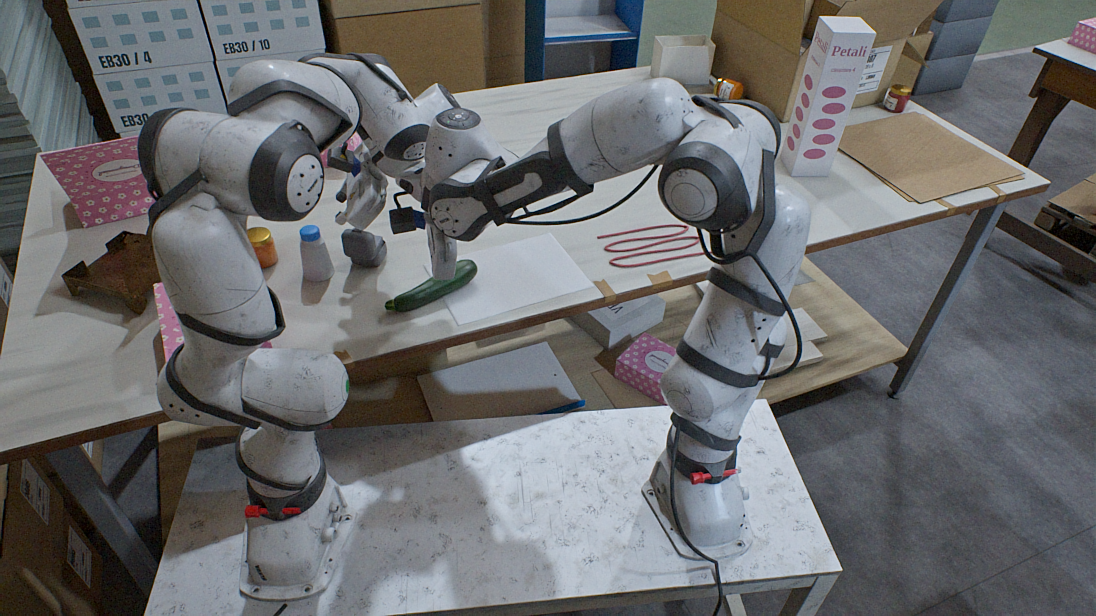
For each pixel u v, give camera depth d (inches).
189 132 31.81
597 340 93.10
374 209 49.87
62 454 48.09
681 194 33.10
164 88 104.85
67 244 59.21
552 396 85.59
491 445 54.05
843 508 84.34
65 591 64.16
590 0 133.58
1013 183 73.59
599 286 58.12
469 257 60.29
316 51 110.12
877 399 97.57
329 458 52.52
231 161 31.29
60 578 62.48
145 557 58.00
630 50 131.58
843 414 95.27
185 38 101.75
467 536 48.31
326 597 44.74
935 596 76.62
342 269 58.37
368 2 107.81
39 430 45.12
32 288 54.99
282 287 56.38
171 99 106.17
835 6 89.31
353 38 110.32
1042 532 83.11
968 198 70.99
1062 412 97.30
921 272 119.43
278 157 31.19
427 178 46.13
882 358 93.34
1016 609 75.93
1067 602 76.78
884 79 84.20
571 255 61.15
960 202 70.36
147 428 88.49
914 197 70.28
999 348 106.32
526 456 53.44
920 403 97.37
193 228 31.21
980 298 114.96
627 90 35.77
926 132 80.73
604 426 55.91
